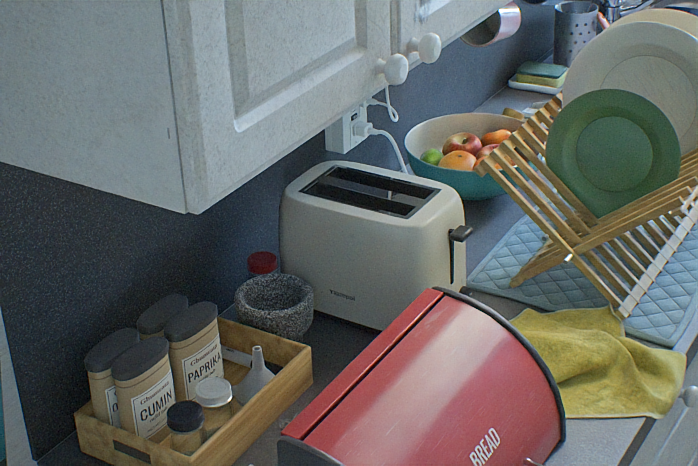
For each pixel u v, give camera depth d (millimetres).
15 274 1349
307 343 1649
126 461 1417
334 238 1616
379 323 1632
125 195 1144
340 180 1683
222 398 1403
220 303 1726
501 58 2414
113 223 1477
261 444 1455
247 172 1140
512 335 1389
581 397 1494
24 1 1108
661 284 1717
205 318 1474
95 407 1432
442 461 1223
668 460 1727
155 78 1049
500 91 2438
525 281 1749
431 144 2113
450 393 1286
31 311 1385
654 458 1661
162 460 1372
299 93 1191
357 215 1585
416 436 1225
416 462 1204
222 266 1708
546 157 1752
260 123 1140
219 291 1716
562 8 2538
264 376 1511
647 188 1686
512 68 2476
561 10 2510
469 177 1914
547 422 1376
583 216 1727
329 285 1658
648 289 1709
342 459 1175
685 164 1681
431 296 1418
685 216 1854
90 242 1448
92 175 1161
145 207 1525
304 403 1524
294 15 1149
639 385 1486
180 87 1037
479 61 2323
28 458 1452
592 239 1626
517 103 2375
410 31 1364
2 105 1197
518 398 1340
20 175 1320
